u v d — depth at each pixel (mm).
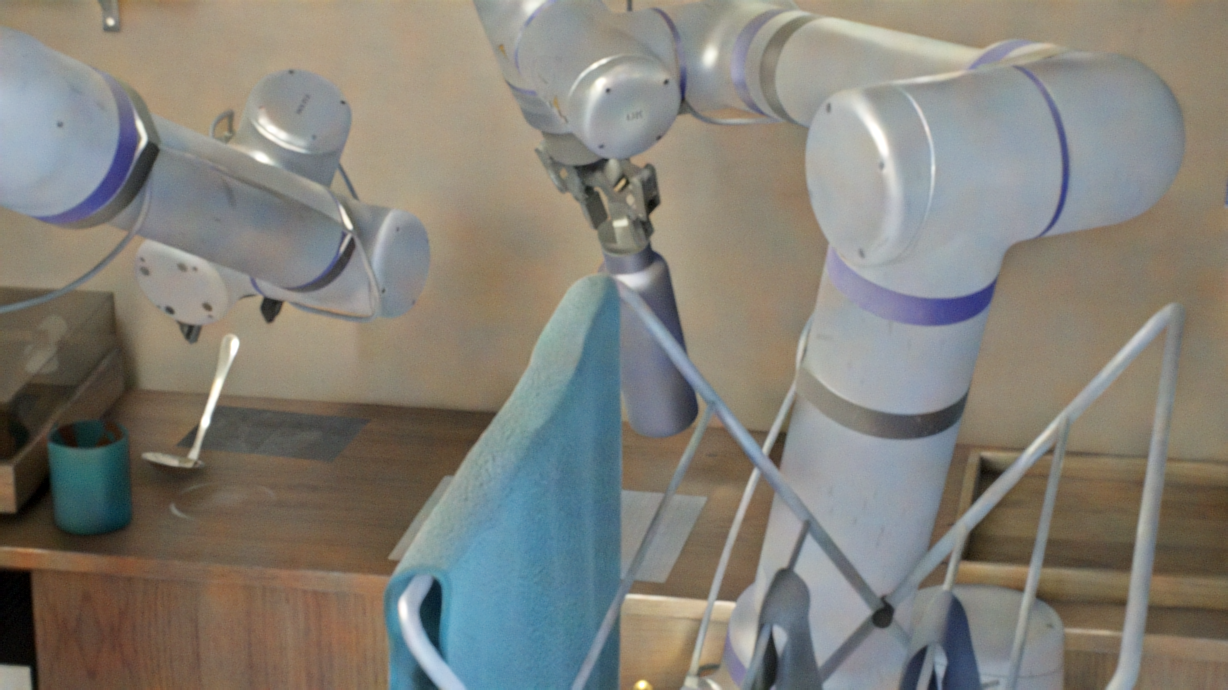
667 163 3627
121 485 3434
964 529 2289
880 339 2572
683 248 3657
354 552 3391
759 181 3613
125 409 3763
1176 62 3479
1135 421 3621
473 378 3759
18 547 3410
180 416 3742
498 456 1943
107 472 3416
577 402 2072
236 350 3806
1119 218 2588
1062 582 3260
